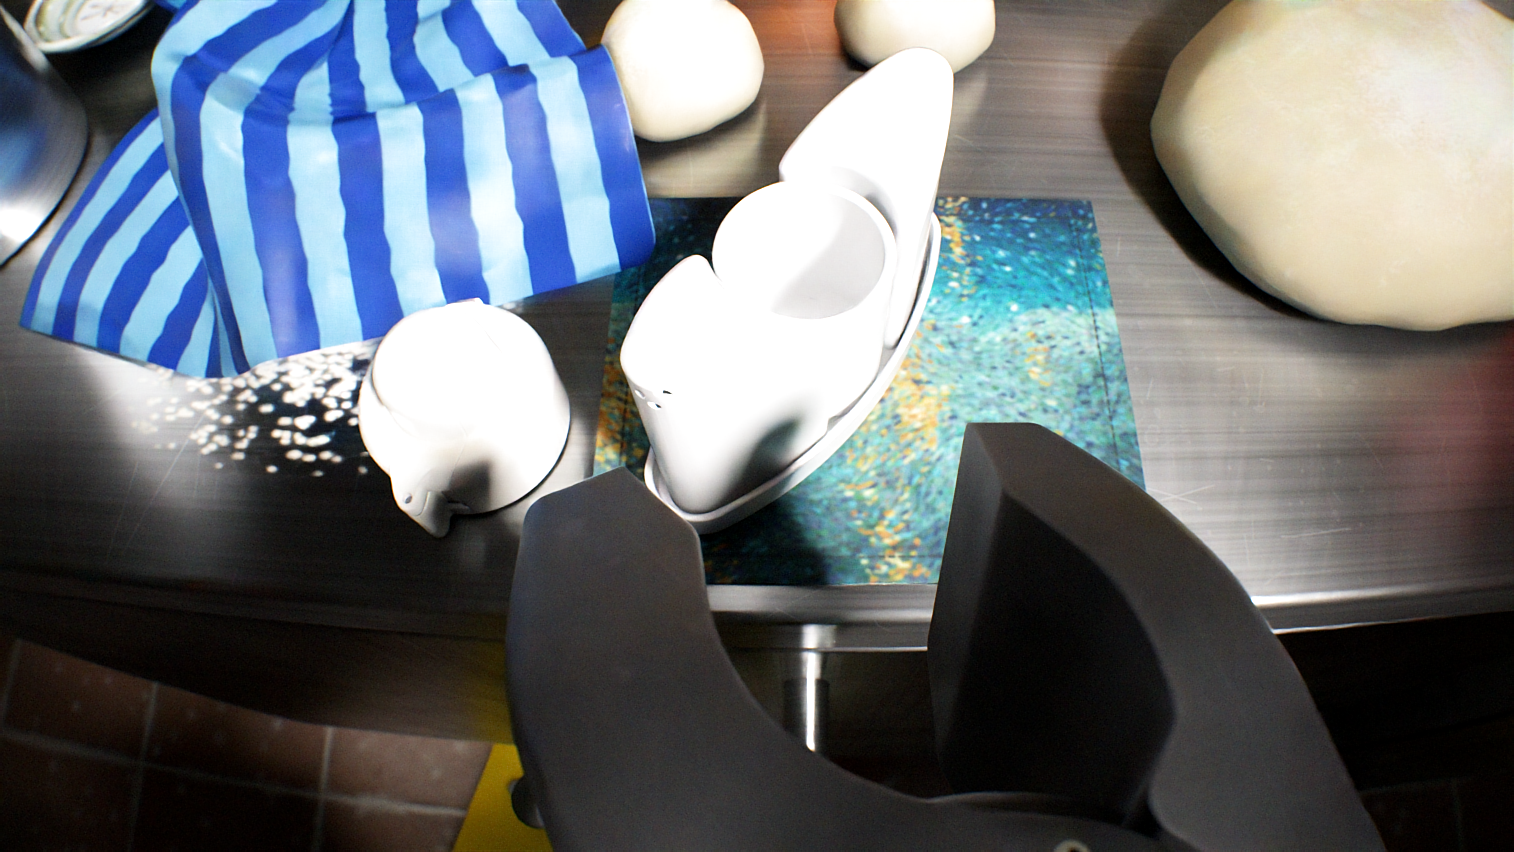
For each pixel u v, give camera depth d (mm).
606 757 83
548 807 78
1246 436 256
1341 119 236
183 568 250
